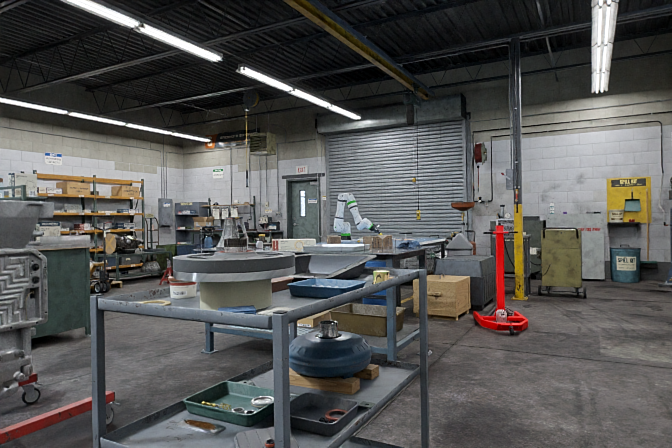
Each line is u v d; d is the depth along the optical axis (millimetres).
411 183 9691
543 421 2480
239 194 11899
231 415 1341
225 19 7007
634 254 7505
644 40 7812
